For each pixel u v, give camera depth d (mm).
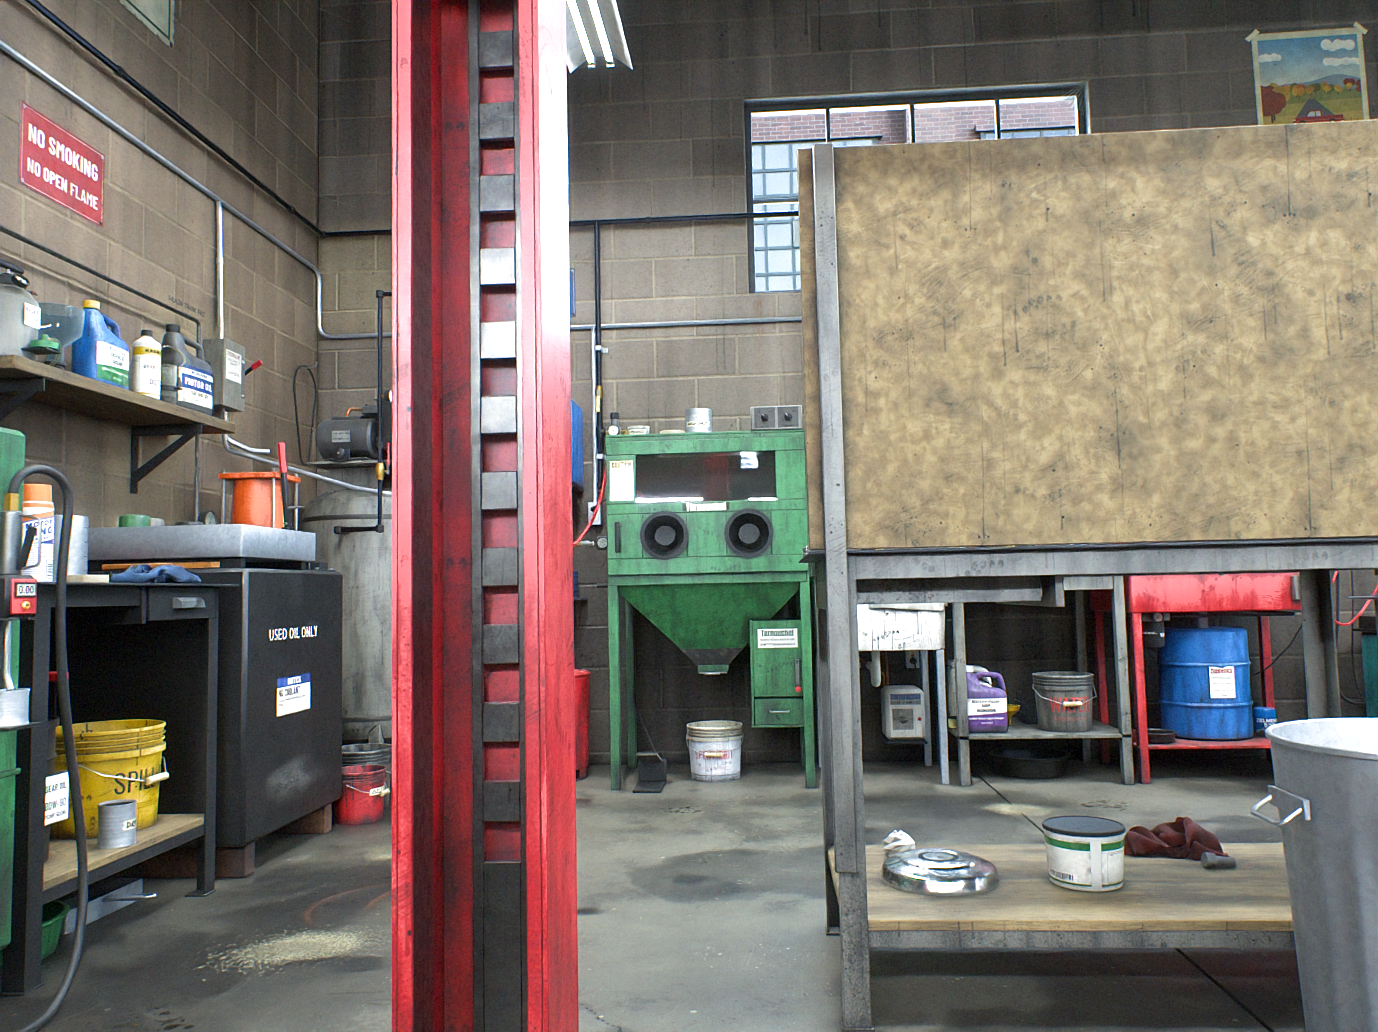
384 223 5255
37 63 3240
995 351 1981
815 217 2005
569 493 1352
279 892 2923
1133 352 1964
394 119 1237
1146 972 2182
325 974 2276
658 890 2859
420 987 1229
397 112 1239
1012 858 2360
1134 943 1908
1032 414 1968
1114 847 2097
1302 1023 1917
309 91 5220
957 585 2067
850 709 1930
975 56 5114
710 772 4467
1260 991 2069
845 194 2024
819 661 2512
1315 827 1541
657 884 2918
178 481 3955
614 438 4441
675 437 4424
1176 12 5064
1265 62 5014
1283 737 1753
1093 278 1979
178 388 3504
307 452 5083
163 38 3933
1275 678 4799
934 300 1996
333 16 5357
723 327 5097
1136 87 5049
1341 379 1934
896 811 3800
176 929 2613
